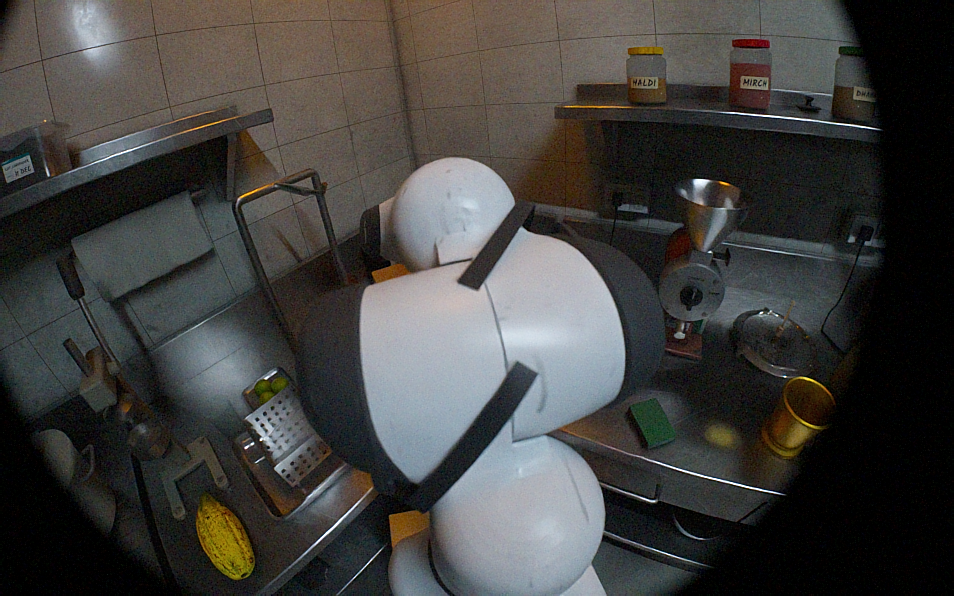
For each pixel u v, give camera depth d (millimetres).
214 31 723
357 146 1203
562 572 78
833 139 442
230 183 760
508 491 109
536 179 1115
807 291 552
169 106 669
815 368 381
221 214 826
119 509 334
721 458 343
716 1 547
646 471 427
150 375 635
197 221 707
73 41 441
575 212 1059
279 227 985
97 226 552
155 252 619
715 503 332
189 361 730
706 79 644
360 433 118
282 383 695
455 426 119
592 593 287
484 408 119
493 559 87
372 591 568
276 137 939
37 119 409
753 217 657
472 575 87
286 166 981
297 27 926
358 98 1174
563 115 701
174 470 447
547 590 76
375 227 357
